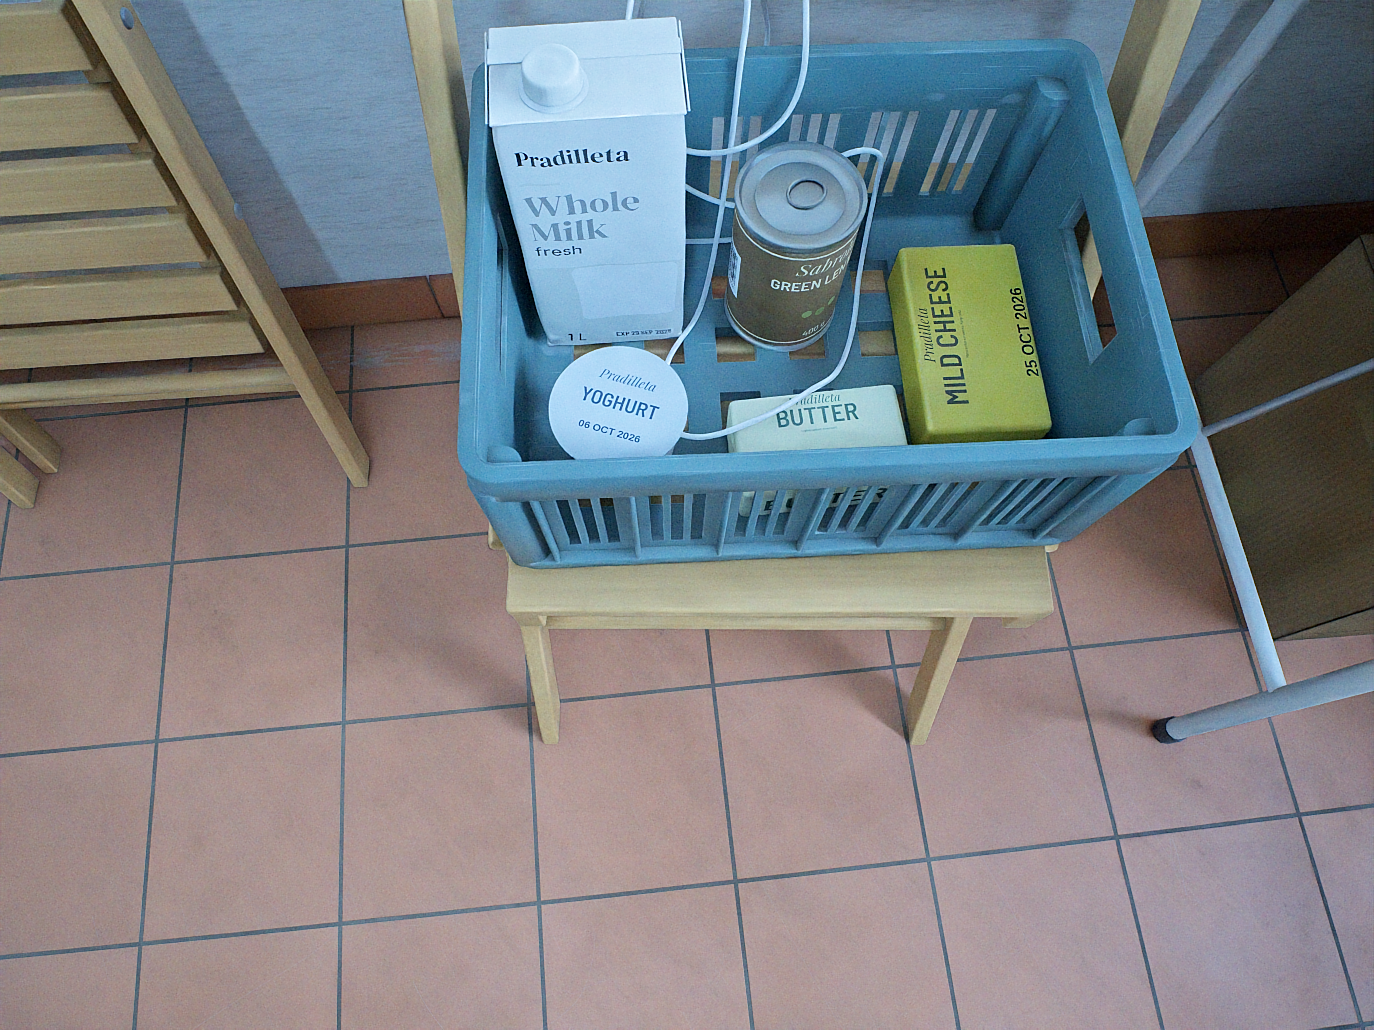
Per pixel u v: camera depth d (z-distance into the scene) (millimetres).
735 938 882
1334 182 1047
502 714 954
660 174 430
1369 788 932
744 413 516
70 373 1088
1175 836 916
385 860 904
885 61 481
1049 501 477
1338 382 752
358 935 880
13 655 971
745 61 477
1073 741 947
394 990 864
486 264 437
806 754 942
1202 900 895
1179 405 408
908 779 934
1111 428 465
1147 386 429
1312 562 907
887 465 398
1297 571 930
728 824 918
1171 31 455
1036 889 898
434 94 478
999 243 600
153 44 715
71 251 746
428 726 949
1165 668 974
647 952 877
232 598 994
